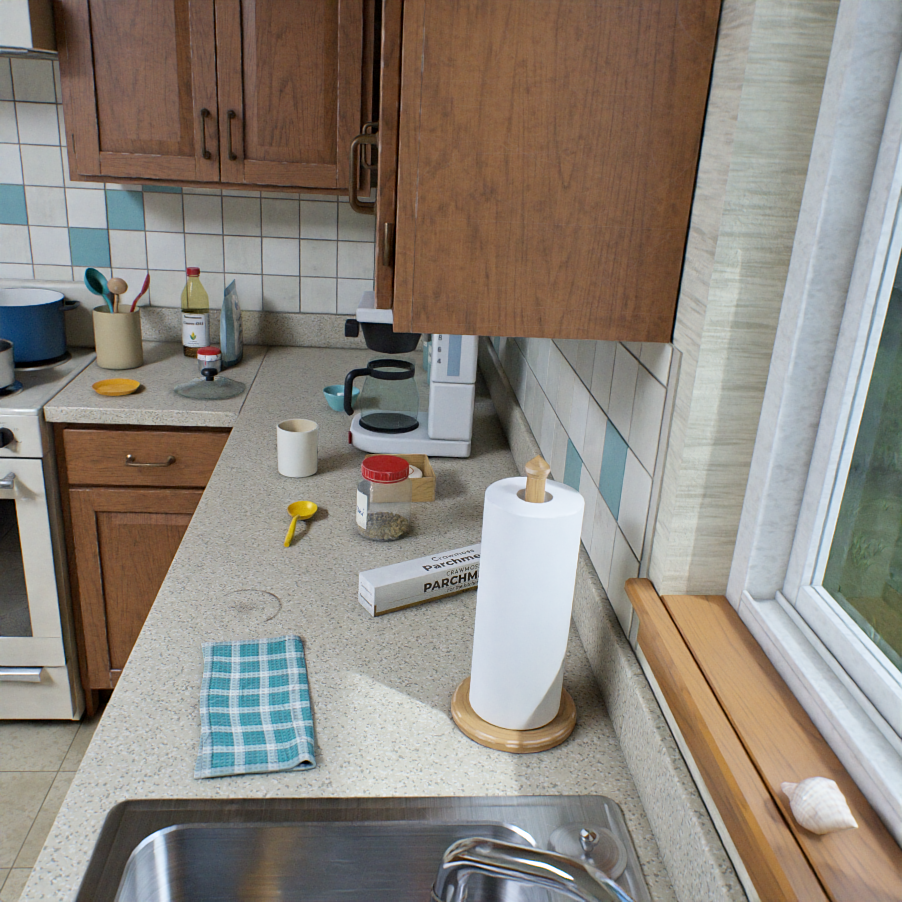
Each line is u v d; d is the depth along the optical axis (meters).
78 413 2.062
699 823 0.818
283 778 0.980
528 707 1.044
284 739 1.032
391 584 1.293
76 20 2.042
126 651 2.338
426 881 0.953
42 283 2.499
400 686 1.147
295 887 0.941
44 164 2.443
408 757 1.024
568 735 1.070
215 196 2.508
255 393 2.232
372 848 0.934
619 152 0.896
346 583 1.383
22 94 2.376
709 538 0.974
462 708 1.090
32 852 2.001
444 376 1.823
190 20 2.060
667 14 0.853
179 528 2.222
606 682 1.128
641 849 0.916
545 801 0.966
